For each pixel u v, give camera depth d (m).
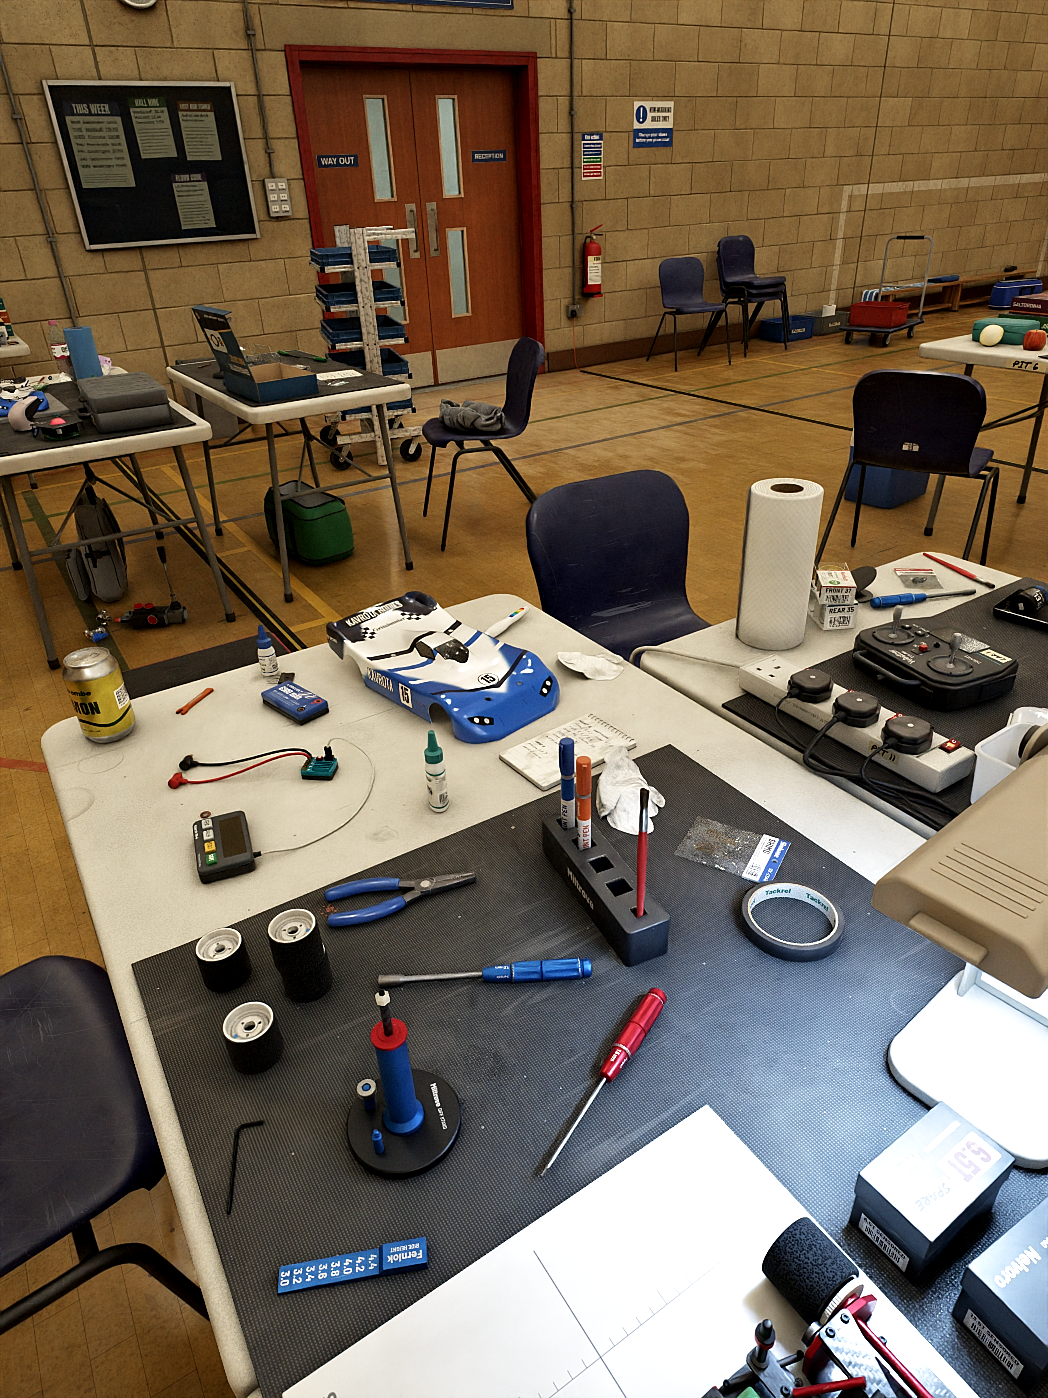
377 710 1.178
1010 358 3.136
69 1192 0.904
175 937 0.829
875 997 0.728
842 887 0.841
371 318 4.579
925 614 1.355
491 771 1.042
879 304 7.811
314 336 6.146
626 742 1.071
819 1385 0.460
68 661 1.096
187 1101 0.672
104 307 5.401
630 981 0.754
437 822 0.963
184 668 1.839
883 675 1.121
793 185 7.833
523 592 3.349
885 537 3.678
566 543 1.882
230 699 1.222
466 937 0.807
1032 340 3.181
